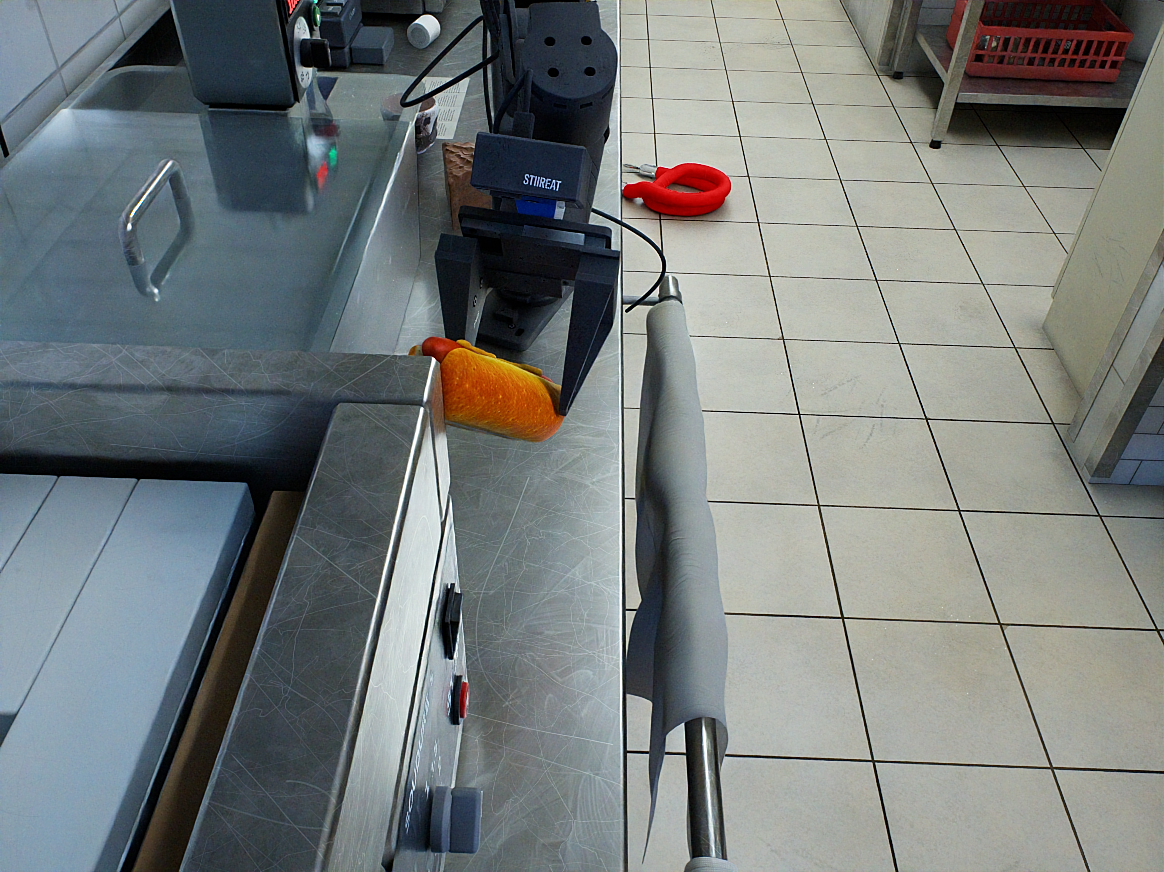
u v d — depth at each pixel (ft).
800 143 11.174
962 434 7.484
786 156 10.921
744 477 7.075
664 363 3.543
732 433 7.429
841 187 10.408
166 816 1.174
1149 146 7.009
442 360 1.891
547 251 2.096
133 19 4.719
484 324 3.286
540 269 2.189
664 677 2.668
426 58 5.091
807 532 6.688
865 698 5.719
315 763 1.054
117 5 4.557
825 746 5.481
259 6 2.837
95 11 4.361
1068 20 11.647
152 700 1.297
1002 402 7.783
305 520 1.316
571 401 2.186
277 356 1.582
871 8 13.251
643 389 4.053
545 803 2.067
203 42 2.916
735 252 9.377
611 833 2.022
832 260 9.311
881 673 5.851
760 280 9.022
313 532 1.301
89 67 4.327
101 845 1.153
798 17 14.274
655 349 3.674
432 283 3.527
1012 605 6.259
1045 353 8.285
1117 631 6.125
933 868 4.981
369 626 1.191
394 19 5.504
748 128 11.437
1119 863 5.024
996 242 9.633
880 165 10.811
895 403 7.742
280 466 1.613
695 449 3.220
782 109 11.858
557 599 2.472
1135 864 5.022
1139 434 6.792
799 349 8.244
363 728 1.122
